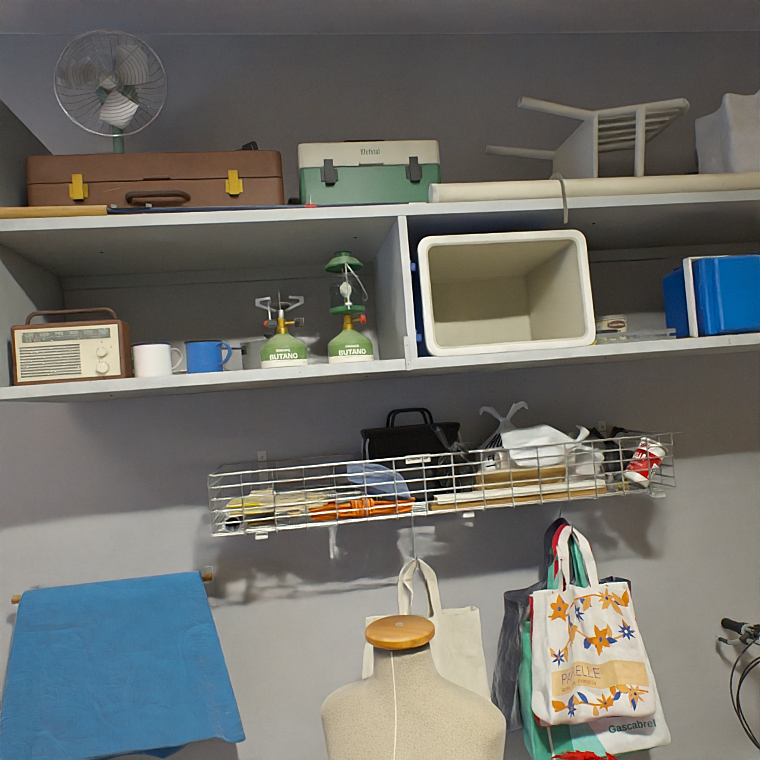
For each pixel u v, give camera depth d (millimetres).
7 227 1333
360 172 1511
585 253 1500
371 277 1917
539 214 1526
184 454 1828
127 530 1800
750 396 2059
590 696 1644
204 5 1750
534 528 1951
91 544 1786
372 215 1432
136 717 1676
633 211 1569
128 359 1436
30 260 1580
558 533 1739
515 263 1672
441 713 1115
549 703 1596
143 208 1374
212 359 1450
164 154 1487
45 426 1783
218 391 1846
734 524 2035
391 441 1780
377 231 1561
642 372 2016
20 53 1813
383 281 1721
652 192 1523
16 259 1498
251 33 1894
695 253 2029
